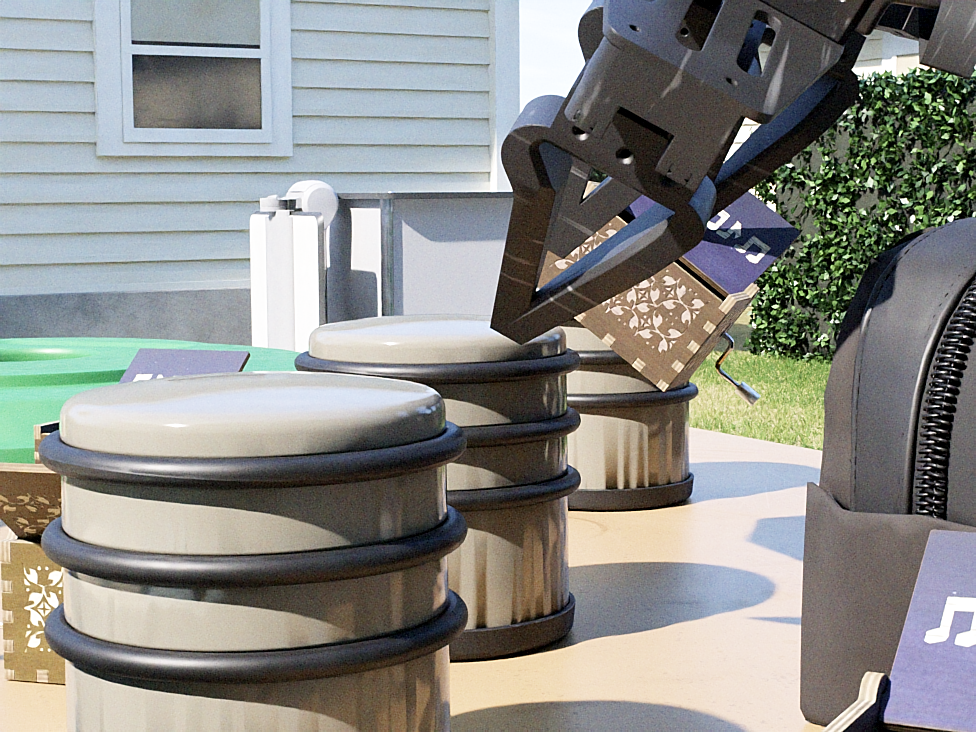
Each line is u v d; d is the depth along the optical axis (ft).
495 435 1.705
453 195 8.818
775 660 1.729
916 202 27.880
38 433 2.502
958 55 1.422
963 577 1.192
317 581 1.115
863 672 1.439
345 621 1.137
